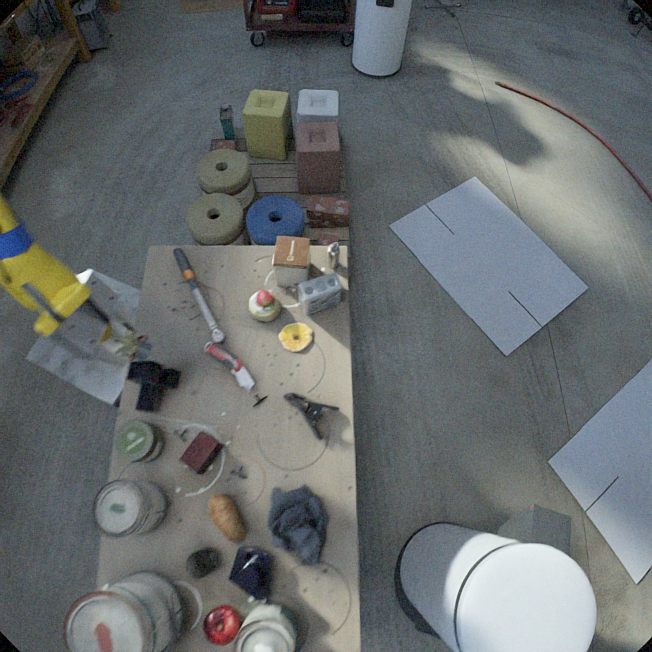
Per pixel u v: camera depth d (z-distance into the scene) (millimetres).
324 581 754
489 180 2171
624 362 1748
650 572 1372
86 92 2433
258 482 828
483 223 2036
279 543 727
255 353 944
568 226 2061
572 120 2440
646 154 2356
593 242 2025
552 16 3069
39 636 1223
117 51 2634
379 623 1319
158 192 2071
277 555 771
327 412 892
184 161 2166
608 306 1867
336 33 2738
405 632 1307
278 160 2020
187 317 977
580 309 1855
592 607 767
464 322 1808
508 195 2131
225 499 770
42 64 2253
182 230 1973
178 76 2492
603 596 1345
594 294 1892
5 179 1939
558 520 872
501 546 865
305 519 785
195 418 878
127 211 2016
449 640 849
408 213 2054
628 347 1780
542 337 1788
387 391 1667
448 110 2406
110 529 669
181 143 2225
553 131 2378
